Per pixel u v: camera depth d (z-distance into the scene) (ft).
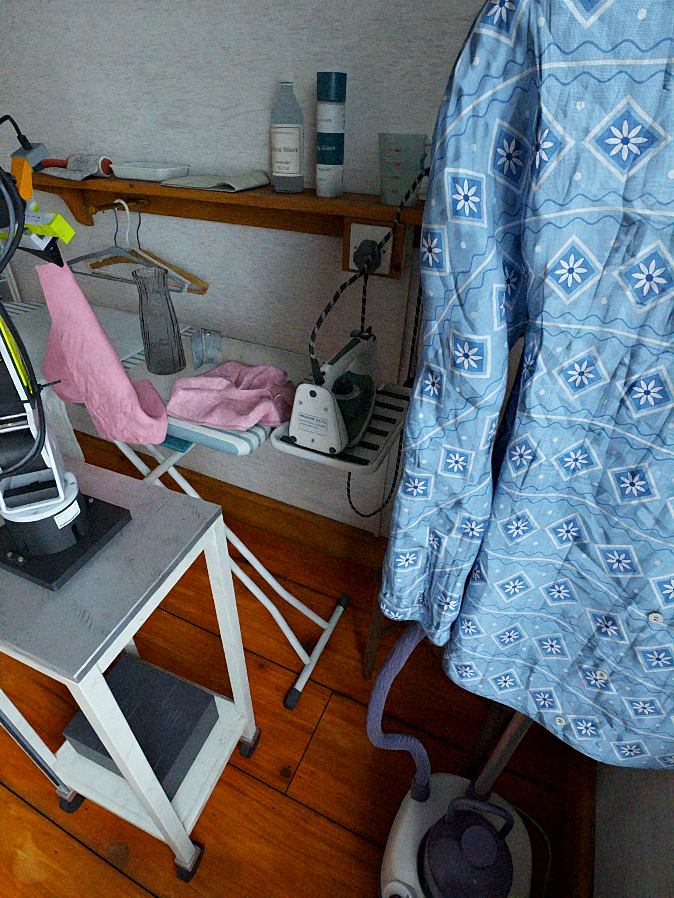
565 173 0.797
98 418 2.808
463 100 0.830
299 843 3.392
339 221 3.502
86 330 2.530
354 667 4.522
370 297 3.787
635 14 0.673
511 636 1.503
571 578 1.332
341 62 3.001
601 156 0.774
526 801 3.644
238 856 3.316
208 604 5.041
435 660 4.603
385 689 2.475
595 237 0.851
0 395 1.783
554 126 0.772
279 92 3.250
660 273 0.835
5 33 3.855
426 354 1.138
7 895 3.067
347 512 5.226
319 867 3.281
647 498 1.069
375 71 2.952
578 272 0.890
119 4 3.360
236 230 3.962
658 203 0.777
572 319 0.935
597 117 0.756
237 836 3.413
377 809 3.583
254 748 3.862
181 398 2.917
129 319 4.016
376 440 2.788
